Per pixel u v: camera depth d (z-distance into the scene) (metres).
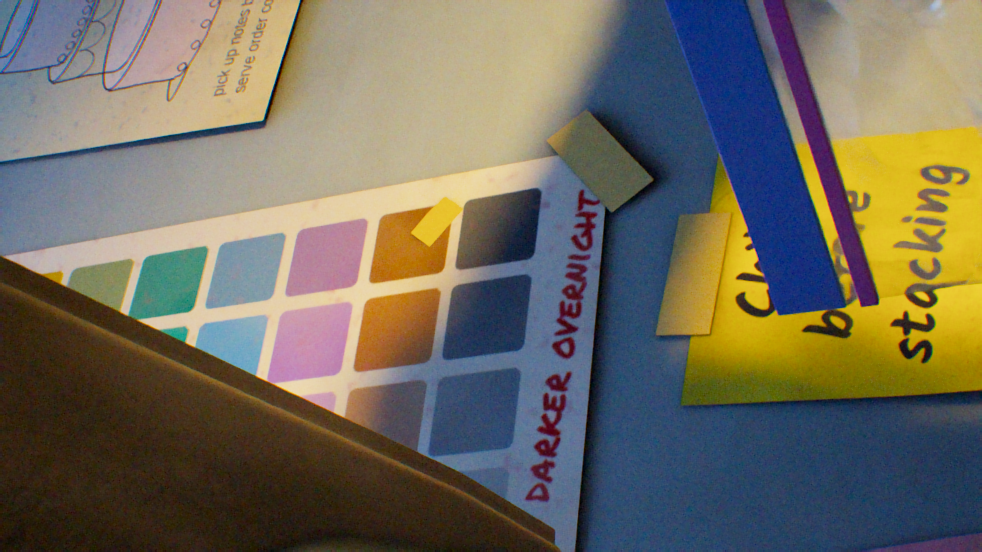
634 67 0.638
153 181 0.718
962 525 0.485
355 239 0.647
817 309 0.464
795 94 0.420
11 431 0.059
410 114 0.675
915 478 0.499
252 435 0.073
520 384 0.577
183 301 0.668
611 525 0.533
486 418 0.575
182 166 0.715
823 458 0.515
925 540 0.488
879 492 0.502
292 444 0.075
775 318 0.548
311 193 0.673
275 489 0.074
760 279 0.559
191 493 0.068
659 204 0.596
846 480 0.508
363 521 0.080
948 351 0.513
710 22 0.413
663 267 0.581
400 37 0.702
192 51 0.751
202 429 0.069
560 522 0.540
